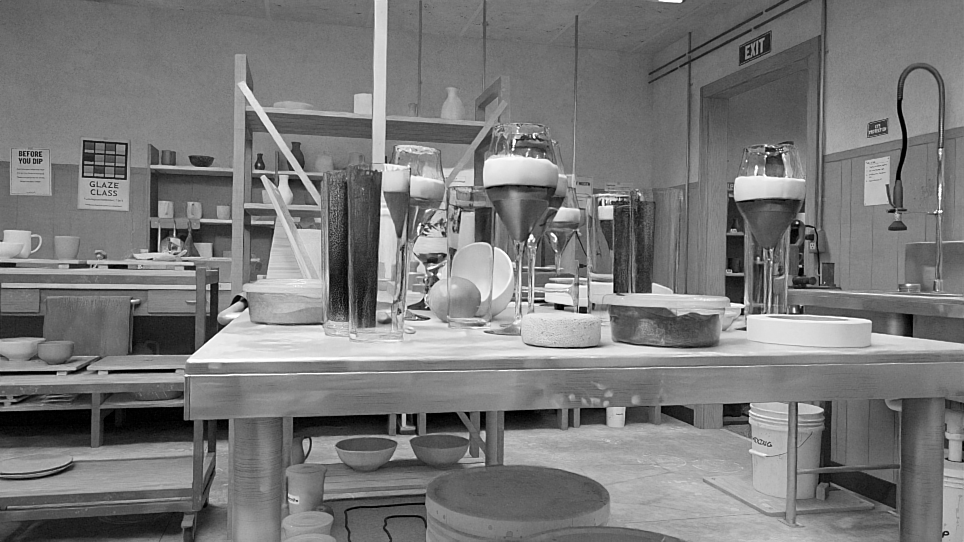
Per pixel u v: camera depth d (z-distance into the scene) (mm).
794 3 3718
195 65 4473
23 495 2370
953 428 2374
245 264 2930
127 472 2596
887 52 3121
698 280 4528
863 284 3232
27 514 2372
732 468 3606
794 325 701
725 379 637
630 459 3743
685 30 4663
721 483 3288
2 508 2720
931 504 729
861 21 3269
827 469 2855
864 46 3249
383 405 566
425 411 574
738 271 5152
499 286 1027
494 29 4710
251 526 573
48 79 4281
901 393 681
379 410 565
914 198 2971
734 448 4014
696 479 3405
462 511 1122
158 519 2751
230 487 2559
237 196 2557
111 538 2555
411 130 2876
